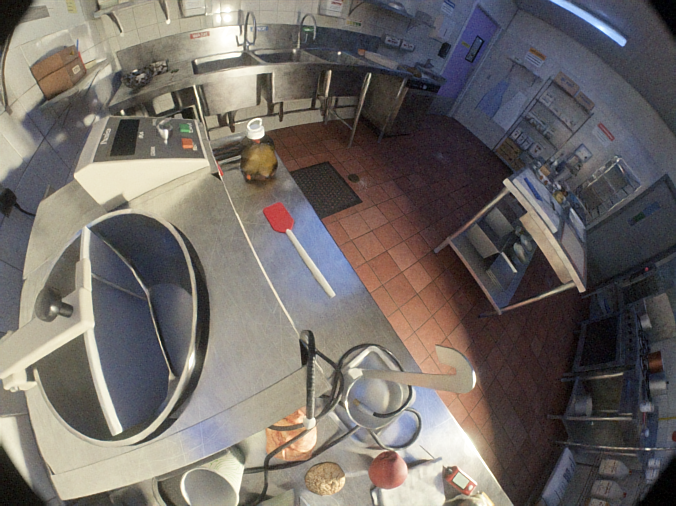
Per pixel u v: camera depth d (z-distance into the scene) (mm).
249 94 1090
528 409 1090
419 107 2061
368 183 1897
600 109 1329
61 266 132
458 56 2243
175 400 118
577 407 866
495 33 1916
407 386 325
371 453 261
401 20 1442
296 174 1753
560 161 2292
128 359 148
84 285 116
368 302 406
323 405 286
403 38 1670
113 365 120
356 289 414
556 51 1426
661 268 987
